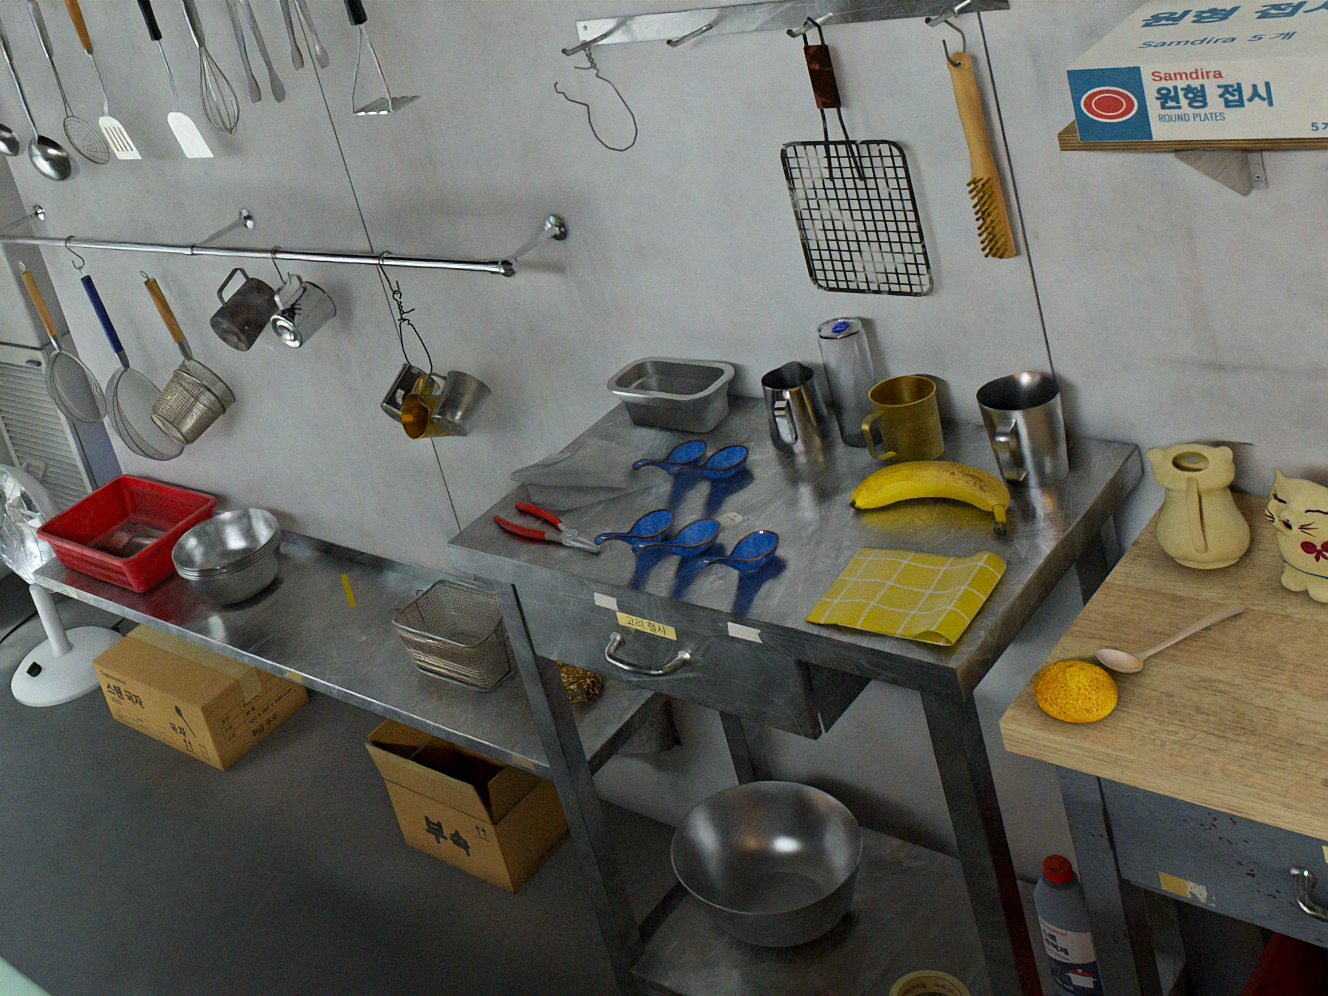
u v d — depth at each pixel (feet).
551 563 6.487
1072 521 5.664
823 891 7.405
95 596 11.076
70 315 11.984
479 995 8.331
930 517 5.960
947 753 5.416
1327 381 5.425
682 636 6.172
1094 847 5.117
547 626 6.778
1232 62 4.551
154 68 9.873
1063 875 6.279
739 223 7.005
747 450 6.731
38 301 11.280
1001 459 5.805
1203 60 4.616
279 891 9.579
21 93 10.244
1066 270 5.963
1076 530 5.664
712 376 7.256
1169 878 4.950
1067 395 6.163
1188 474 5.455
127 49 10.011
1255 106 4.552
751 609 5.766
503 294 8.324
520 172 7.879
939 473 5.992
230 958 9.169
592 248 7.721
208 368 10.161
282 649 9.647
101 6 10.036
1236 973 6.636
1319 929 4.637
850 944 7.082
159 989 9.111
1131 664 5.113
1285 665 4.913
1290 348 5.472
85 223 11.268
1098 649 5.241
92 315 11.729
